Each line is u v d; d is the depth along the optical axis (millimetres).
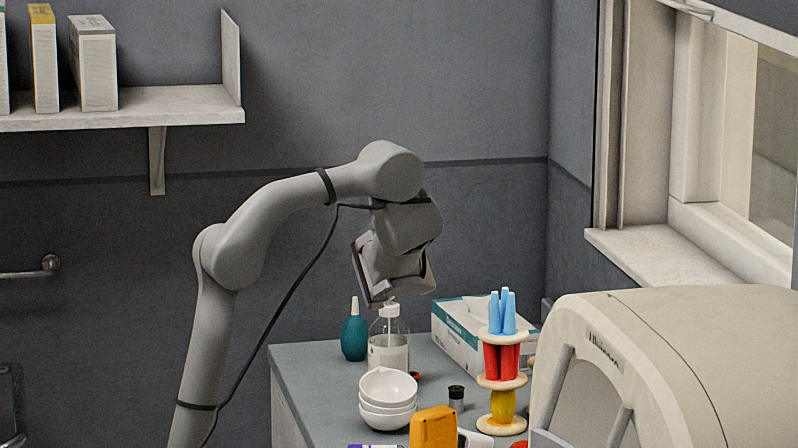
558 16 3170
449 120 3197
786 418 1524
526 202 3284
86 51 2775
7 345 3048
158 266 3096
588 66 3026
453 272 3273
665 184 3088
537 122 3251
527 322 3068
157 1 2982
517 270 3313
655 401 1539
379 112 3152
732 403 1527
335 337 3232
